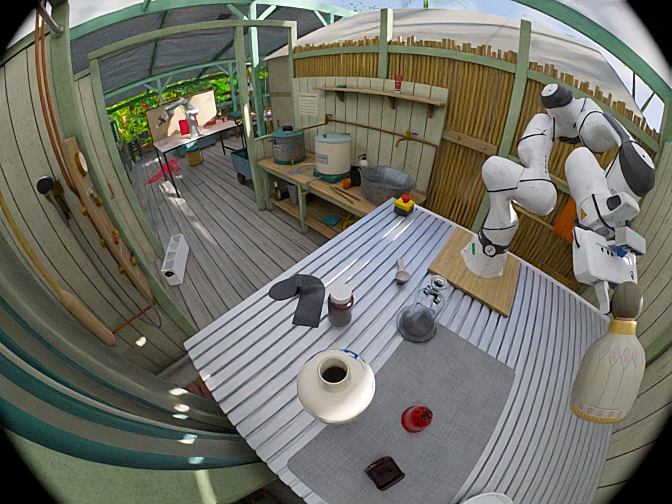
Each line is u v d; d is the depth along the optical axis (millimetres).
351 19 2685
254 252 2122
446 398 419
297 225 2438
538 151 446
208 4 1539
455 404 404
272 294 667
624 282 136
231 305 1662
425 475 285
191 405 488
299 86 2016
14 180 211
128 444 146
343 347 545
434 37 1336
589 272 174
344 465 322
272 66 2546
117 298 773
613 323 138
